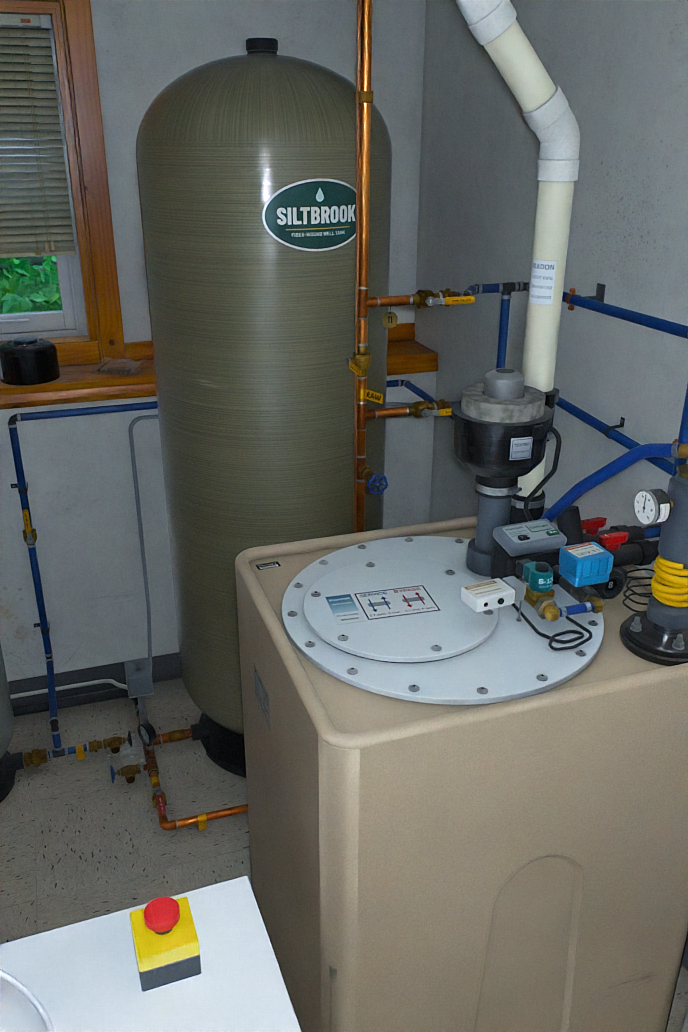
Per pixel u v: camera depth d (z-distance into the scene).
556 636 1.417
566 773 1.339
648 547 1.630
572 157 1.450
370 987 1.389
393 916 1.341
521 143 2.214
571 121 1.427
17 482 2.542
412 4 2.606
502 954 1.477
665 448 1.335
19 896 2.166
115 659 2.923
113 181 2.536
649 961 1.614
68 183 2.568
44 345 2.497
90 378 2.553
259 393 2.026
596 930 1.523
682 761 1.417
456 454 1.547
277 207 1.861
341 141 1.867
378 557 1.695
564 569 1.487
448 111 2.567
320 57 2.583
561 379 2.178
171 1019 0.951
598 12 1.860
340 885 1.288
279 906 1.701
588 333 2.044
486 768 1.279
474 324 2.584
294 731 1.359
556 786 1.343
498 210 2.366
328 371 2.047
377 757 1.202
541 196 1.488
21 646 2.796
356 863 1.270
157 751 2.667
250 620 1.601
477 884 1.374
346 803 1.223
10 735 2.457
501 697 1.286
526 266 2.266
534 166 2.170
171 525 2.350
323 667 1.358
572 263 2.069
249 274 1.916
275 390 2.025
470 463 1.516
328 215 1.904
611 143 1.875
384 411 2.045
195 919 1.070
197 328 2.002
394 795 1.241
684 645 1.389
